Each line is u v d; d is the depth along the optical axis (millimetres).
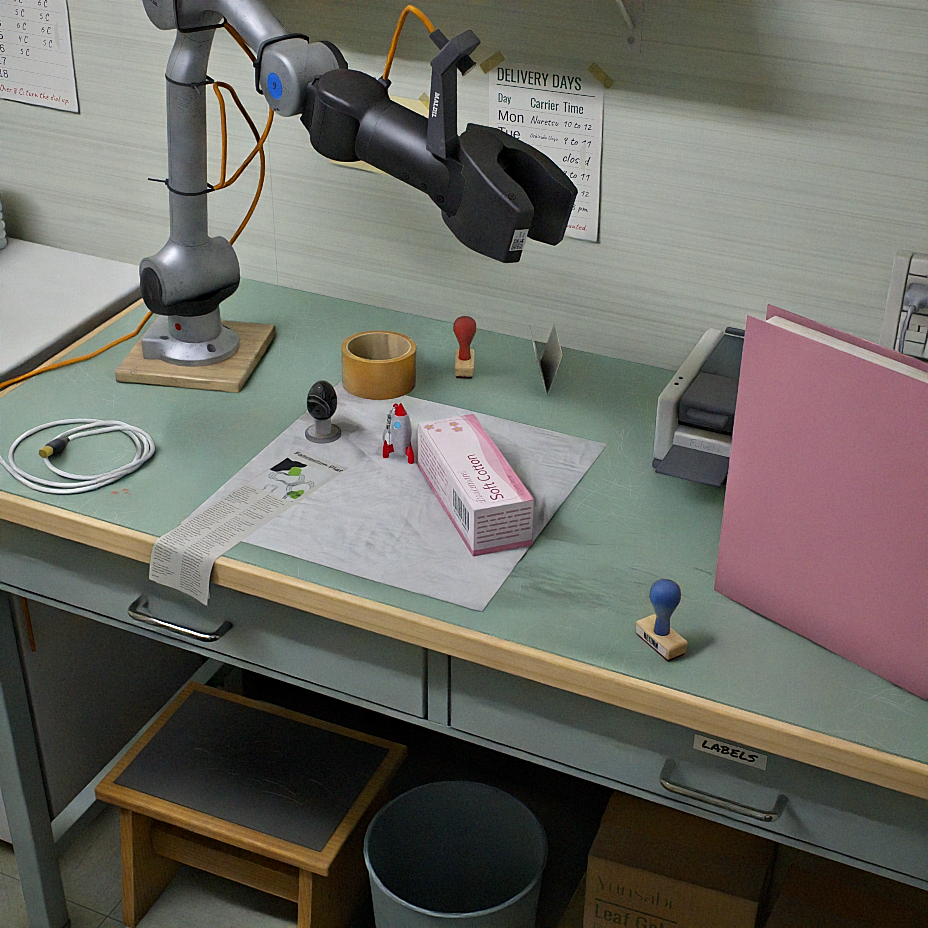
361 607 1462
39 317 1991
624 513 1601
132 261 2196
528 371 1873
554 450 1709
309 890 1959
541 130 1810
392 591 1478
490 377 1859
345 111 1423
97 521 1580
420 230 1955
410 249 1976
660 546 1549
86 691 2202
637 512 1603
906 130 1624
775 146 1695
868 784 1340
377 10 1827
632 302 1871
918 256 1671
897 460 1265
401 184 1933
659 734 1419
